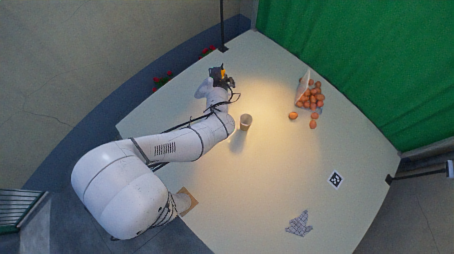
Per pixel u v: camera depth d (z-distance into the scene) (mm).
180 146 276
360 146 922
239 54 1150
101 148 151
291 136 935
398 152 894
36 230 1115
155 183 165
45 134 887
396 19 491
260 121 963
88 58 871
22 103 616
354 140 936
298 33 1007
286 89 1052
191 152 295
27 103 648
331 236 727
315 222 760
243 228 750
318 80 1094
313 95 980
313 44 986
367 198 800
